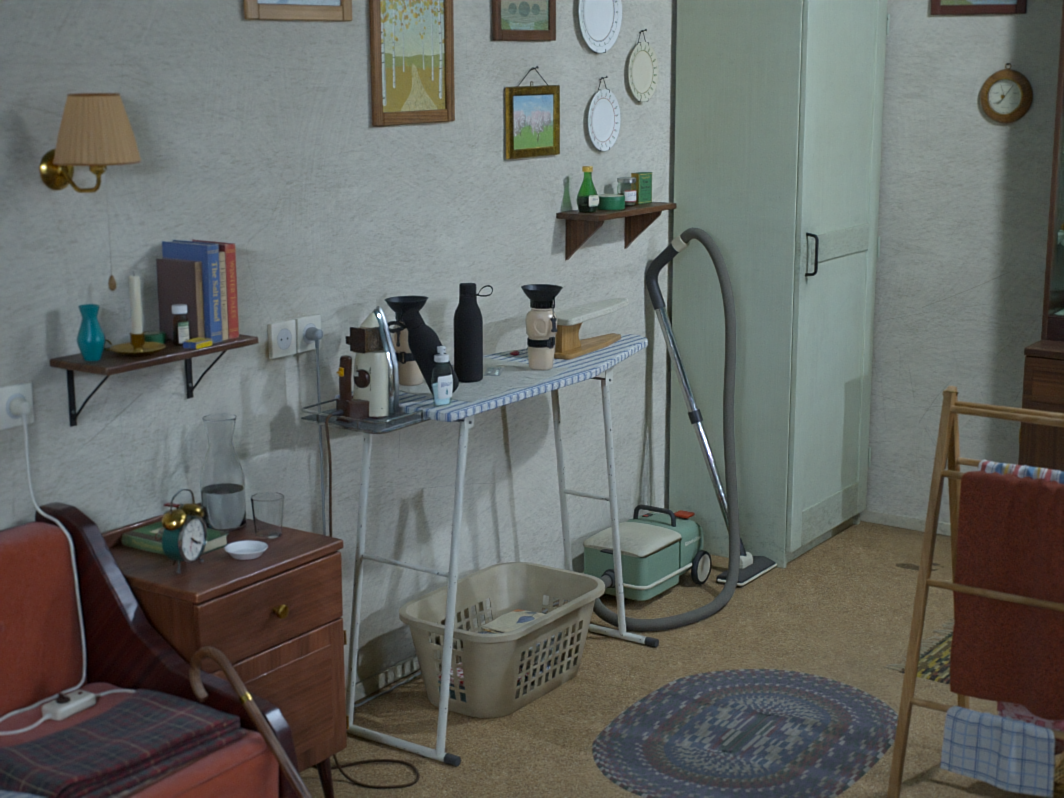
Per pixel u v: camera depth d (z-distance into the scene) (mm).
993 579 3428
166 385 3566
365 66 3989
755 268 5168
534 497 4853
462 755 3913
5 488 3238
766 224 5119
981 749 3401
